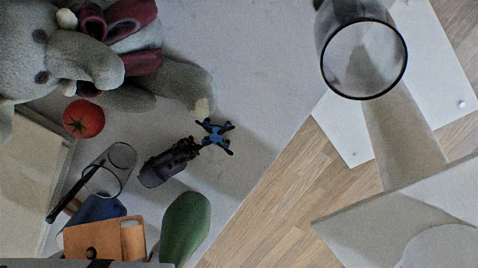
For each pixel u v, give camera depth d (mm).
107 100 422
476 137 1244
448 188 529
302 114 479
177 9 435
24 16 289
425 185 532
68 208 645
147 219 630
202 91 435
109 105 428
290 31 426
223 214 594
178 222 513
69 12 305
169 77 438
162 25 448
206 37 447
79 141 565
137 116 523
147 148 550
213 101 445
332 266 1680
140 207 617
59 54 301
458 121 1226
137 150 555
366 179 1406
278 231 1622
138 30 371
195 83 436
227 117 500
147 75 435
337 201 1483
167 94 449
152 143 544
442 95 1177
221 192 571
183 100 451
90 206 577
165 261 473
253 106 484
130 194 605
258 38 437
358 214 580
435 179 524
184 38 452
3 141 321
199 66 468
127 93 429
